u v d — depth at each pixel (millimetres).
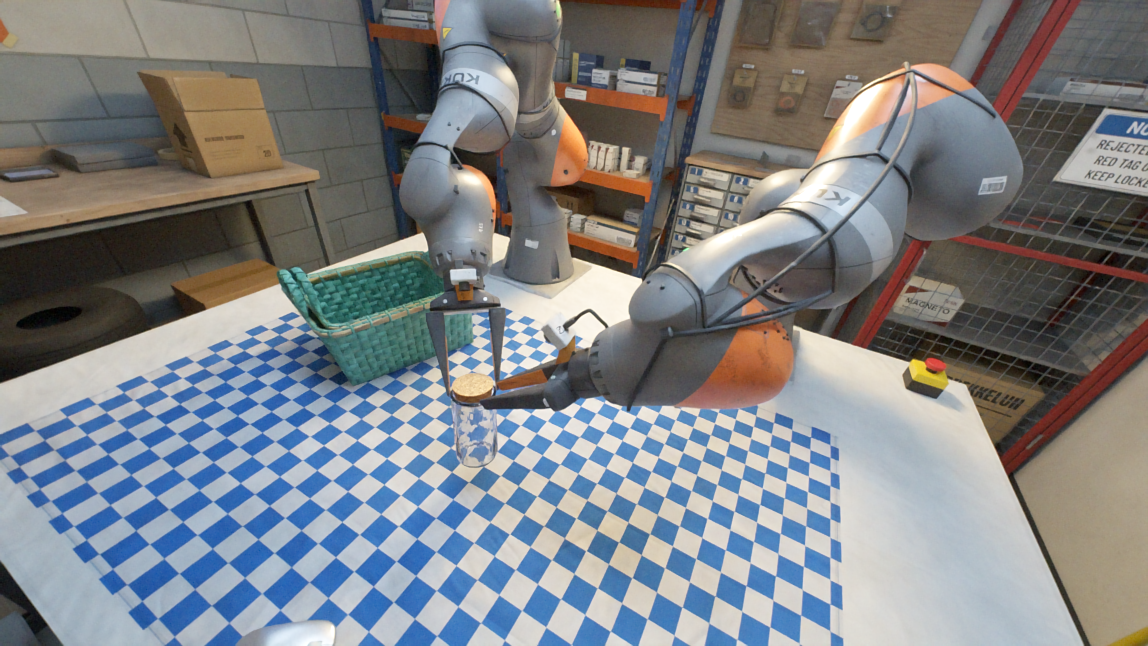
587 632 520
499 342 640
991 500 757
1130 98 1178
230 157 1552
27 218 1116
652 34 2030
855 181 425
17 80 1376
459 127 628
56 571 519
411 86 2654
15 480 609
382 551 577
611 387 444
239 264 1986
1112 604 1183
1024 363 1913
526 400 512
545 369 564
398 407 803
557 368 515
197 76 1546
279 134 2097
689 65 2015
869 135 445
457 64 663
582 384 482
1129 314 1481
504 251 1471
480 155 759
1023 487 1649
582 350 499
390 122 2471
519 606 536
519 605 537
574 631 519
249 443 702
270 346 916
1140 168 1176
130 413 729
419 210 614
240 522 590
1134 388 1360
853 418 909
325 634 480
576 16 2158
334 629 488
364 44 2311
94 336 1387
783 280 435
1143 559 1150
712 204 1959
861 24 1634
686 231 2063
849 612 571
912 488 762
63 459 644
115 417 719
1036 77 1508
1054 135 1552
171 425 716
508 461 723
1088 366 1566
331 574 546
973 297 1901
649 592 566
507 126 699
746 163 1946
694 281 362
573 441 775
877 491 749
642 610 547
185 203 1421
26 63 1380
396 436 744
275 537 578
